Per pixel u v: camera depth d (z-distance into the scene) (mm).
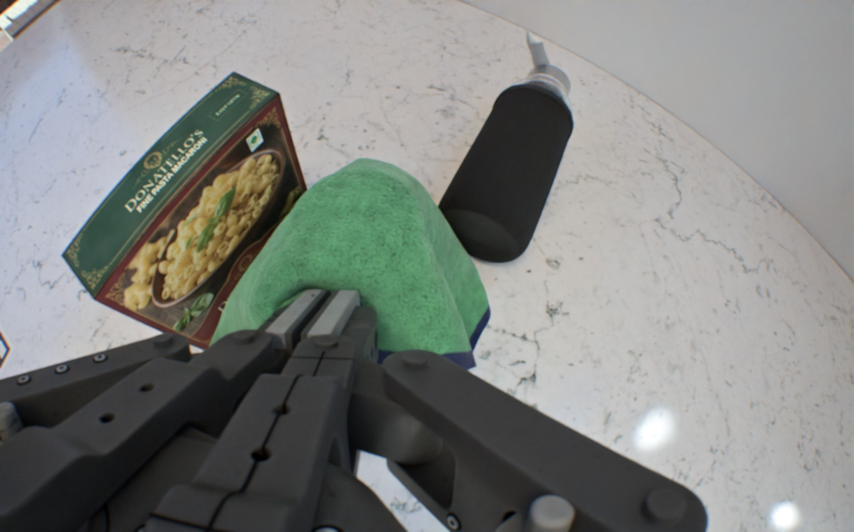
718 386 261
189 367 54
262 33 374
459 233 259
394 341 134
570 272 290
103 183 292
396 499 224
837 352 280
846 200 268
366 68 355
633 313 281
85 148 306
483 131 269
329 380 54
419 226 129
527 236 241
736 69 277
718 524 216
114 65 355
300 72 350
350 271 119
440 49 374
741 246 316
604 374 262
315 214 126
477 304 263
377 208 128
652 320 280
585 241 301
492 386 61
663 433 246
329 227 123
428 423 57
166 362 55
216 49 362
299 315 95
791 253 322
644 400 256
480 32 393
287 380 53
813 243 334
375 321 106
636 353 269
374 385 71
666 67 334
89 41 378
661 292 289
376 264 122
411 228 128
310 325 89
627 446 242
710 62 292
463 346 132
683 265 301
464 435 50
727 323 283
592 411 251
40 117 323
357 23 385
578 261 294
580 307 280
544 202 257
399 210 129
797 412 253
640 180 331
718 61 285
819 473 227
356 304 116
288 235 126
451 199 243
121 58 359
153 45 367
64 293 251
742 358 272
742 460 236
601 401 254
